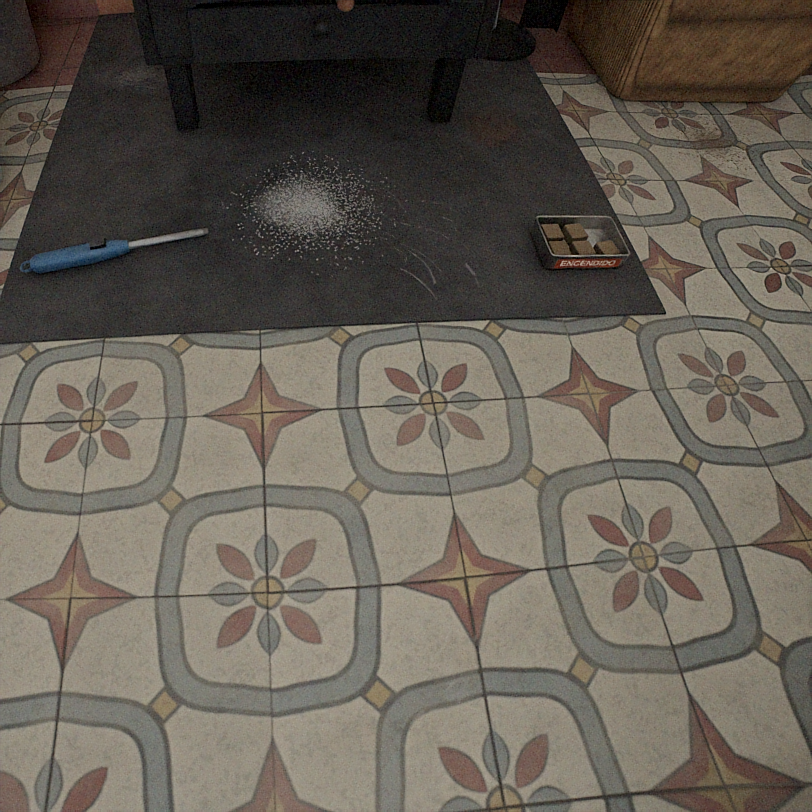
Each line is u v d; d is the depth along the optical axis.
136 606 0.520
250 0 0.705
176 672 0.490
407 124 0.921
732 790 0.441
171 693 0.480
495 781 0.444
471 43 0.773
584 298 0.722
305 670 0.493
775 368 0.672
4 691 0.476
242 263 0.747
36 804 0.432
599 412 0.636
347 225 0.786
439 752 0.456
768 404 0.643
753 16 0.852
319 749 0.458
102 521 0.564
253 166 0.855
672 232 0.802
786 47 0.904
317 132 0.904
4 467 0.593
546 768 0.449
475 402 0.642
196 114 0.894
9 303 0.710
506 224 0.794
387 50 0.767
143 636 0.506
